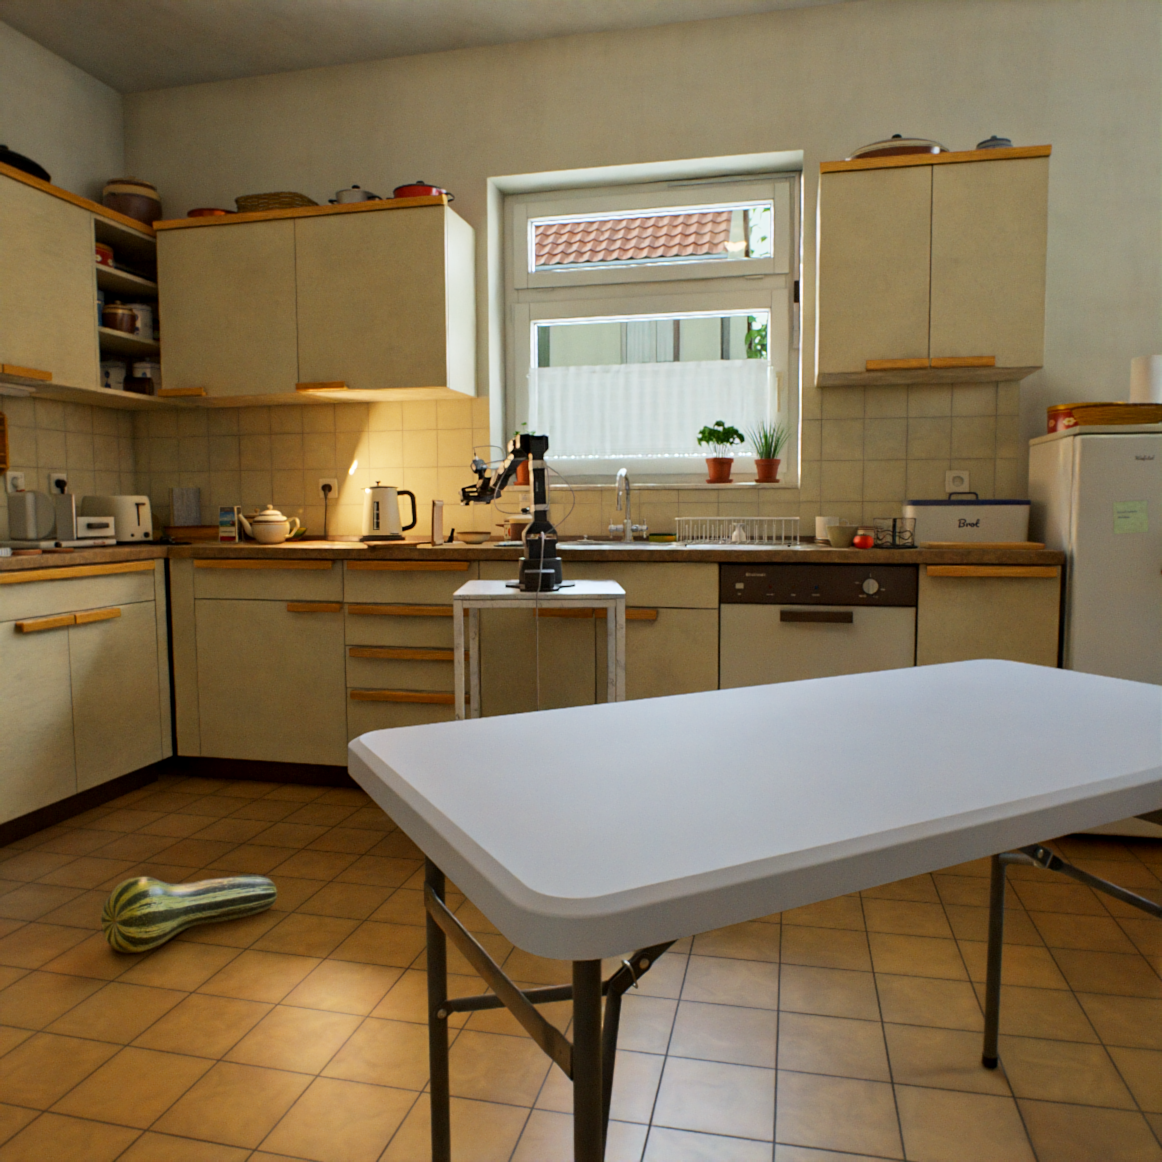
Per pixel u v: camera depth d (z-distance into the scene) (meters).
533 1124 1.500
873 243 2.970
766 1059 1.676
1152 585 2.596
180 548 3.322
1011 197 2.866
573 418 3.719
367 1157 1.423
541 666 3.070
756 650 2.909
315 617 3.244
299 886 2.465
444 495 3.720
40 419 3.514
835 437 3.360
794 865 0.735
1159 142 3.045
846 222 2.983
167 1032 1.767
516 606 2.485
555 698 3.068
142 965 2.031
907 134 3.221
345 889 2.445
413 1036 1.756
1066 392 3.174
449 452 3.700
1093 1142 1.439
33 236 3.057
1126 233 3.091
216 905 2.183
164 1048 1.714
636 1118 1.514
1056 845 2.725
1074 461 2.643
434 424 3.705
